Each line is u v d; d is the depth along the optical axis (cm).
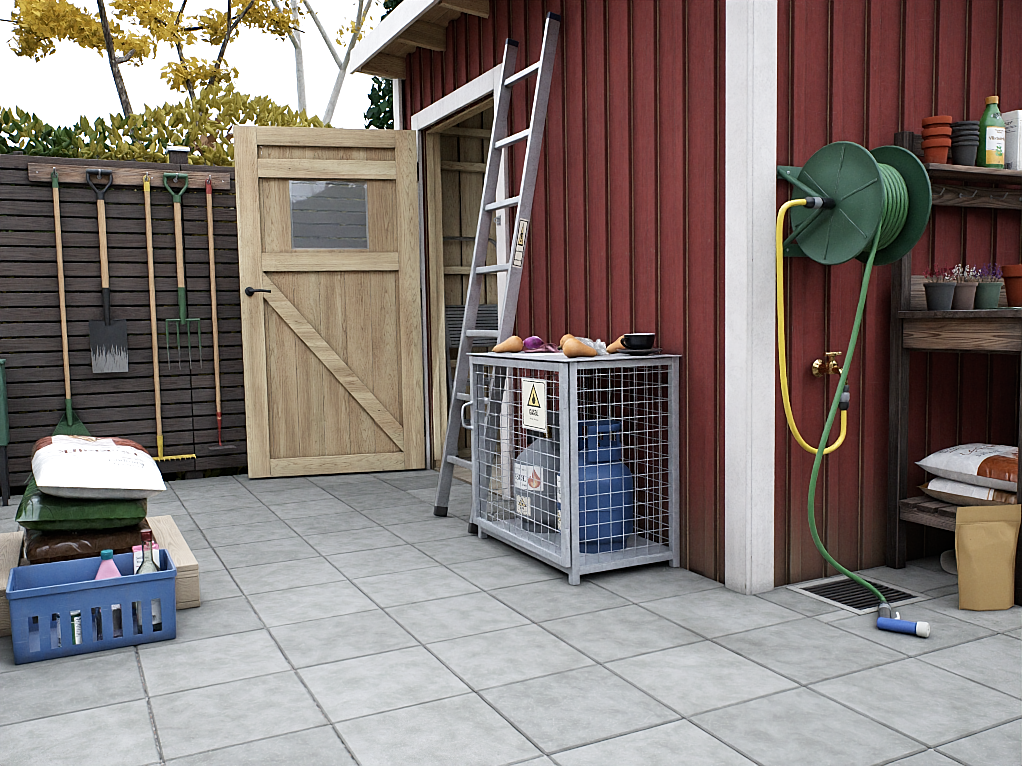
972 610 263.6
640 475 338.3
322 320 505.0
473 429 354.6
